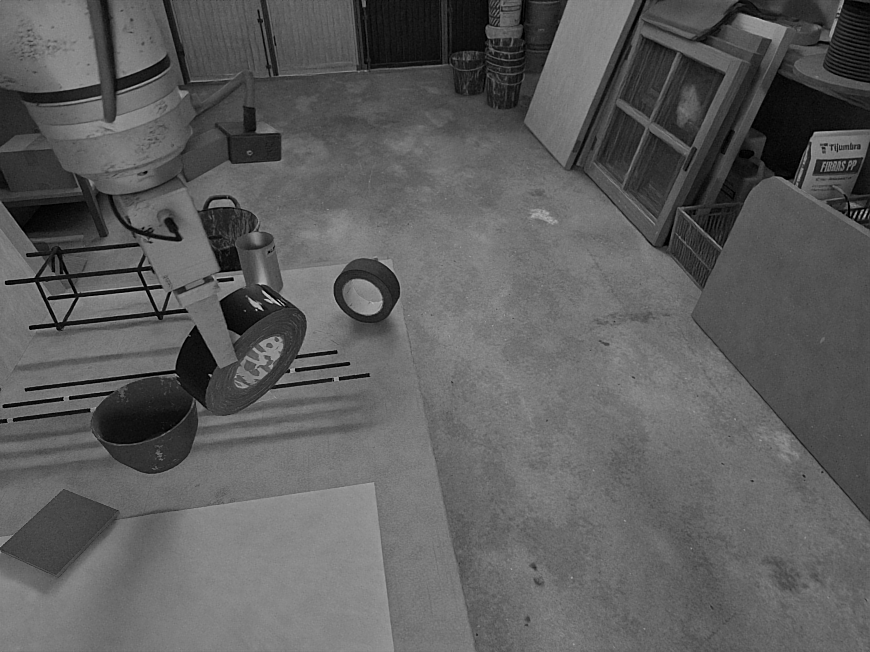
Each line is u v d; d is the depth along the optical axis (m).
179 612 0.700
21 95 0.391
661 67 3.085
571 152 3.416
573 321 2.307
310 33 5.118
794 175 3.072
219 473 0.865
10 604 0.713
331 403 0.974
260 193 3.330
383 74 5.282
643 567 1.486
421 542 0.767
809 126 2.936
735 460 1.747
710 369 2.066
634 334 2.233
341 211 3.123
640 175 2.994
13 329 1.608
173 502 0.826
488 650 1.337
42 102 0.384
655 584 1.450
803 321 1.792
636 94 3.124
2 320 1.577
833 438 1.681
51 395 1.007
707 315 2.213
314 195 3.290
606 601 1.419
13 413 0.975
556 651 1.331
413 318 2.350
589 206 3.096
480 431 1.863
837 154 1.841
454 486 1.698
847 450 1.637
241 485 0.846
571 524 1.589
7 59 0.361
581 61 3.446
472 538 1.563
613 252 2.716
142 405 0.859
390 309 1.112
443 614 0.691
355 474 0.857
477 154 3.712
